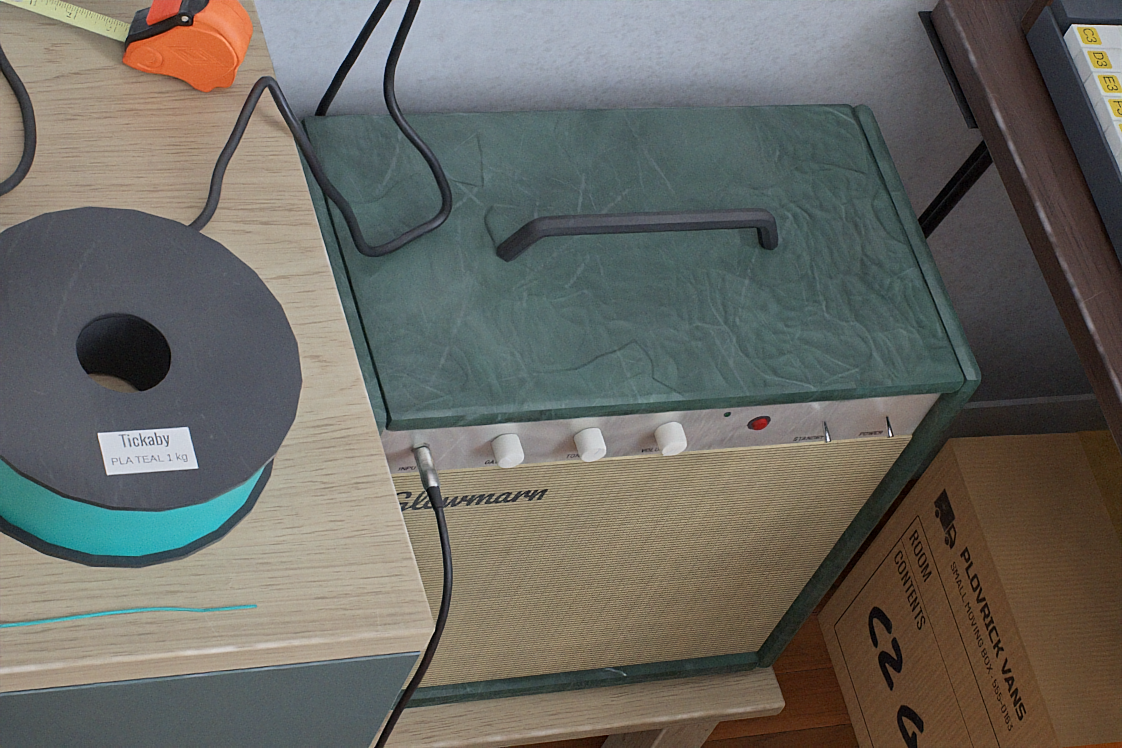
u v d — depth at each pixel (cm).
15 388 158.6
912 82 231.5
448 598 193.0
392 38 208.6
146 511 157.2
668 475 208.3
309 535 166.7
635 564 218.5
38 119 177.6
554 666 229.4
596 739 258.4
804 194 212.2
